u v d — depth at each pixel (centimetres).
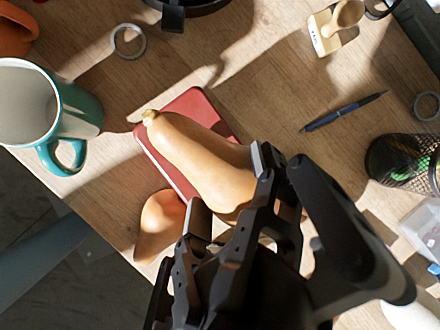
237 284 8.2
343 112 30.3
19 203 113.6
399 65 31.3
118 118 29.0
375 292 5.9
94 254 118.1
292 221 10.9
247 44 29.3
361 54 30.7
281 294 7.2
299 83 30.4
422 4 27.6
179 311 9.7
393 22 30.6
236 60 29.4
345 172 32.3
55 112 27.7
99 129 28.0
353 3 23.0
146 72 28.7
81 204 29.8
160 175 30.2
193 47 28.8
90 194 29.8
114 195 30.0
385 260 5.9
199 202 18.4
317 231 7.3
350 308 6.7
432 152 23.3
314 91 30.7
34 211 114.6
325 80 30.7
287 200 11.5
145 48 28.0
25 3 26.8
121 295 123.0
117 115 29.0
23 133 23.0
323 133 31.4
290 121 30.9
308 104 30.8
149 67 28.7
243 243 9.2
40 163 28.9
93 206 30.0
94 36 27.8
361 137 31.9
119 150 29.5
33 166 28.8
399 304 6.3
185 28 28.5
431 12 27.4
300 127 31.1
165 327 12.3
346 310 6.8
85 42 27.8
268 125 30.7
